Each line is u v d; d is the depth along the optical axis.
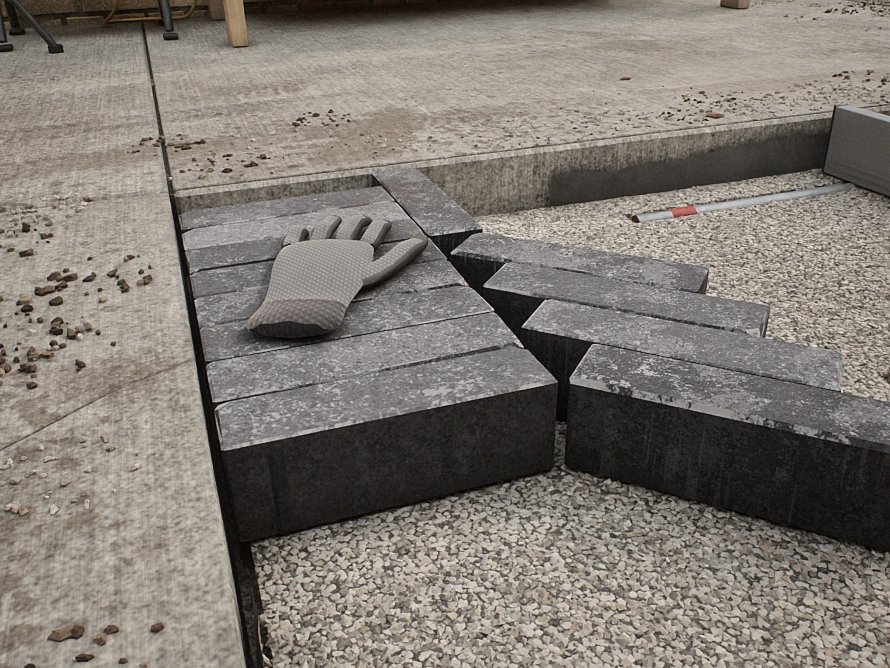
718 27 2.078
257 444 0.547
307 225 0.901
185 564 0.448
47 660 0.393
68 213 0.945
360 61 1.768
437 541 0.580
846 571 0.546
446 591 0.539
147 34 2.203
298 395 0.596
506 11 2.444
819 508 0.564
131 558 0.453
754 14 2.267
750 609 0.519
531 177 1.157
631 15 2.307
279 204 0.964
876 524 0.551
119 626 0.411
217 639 0.402
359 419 0.567
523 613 0.521
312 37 2.090
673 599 0.527
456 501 0.618
